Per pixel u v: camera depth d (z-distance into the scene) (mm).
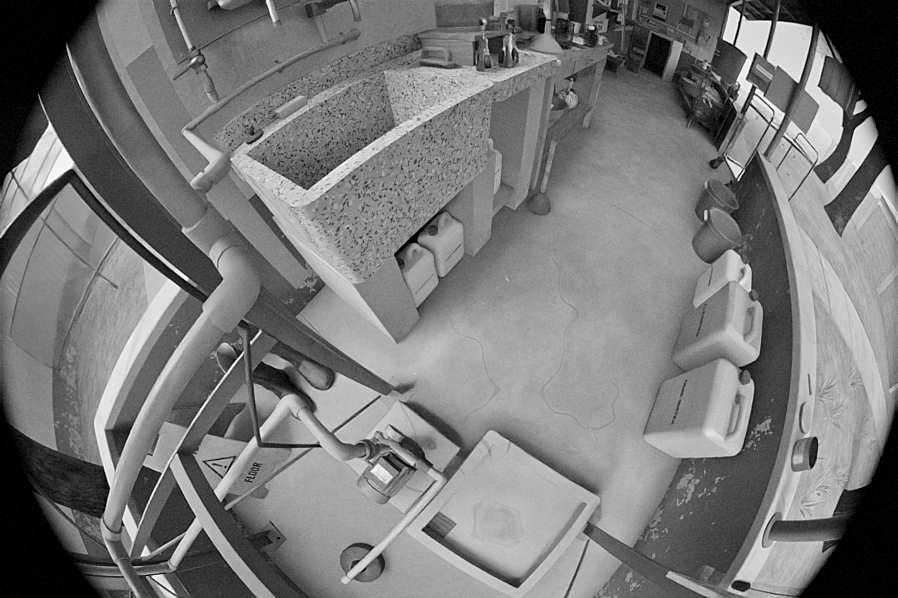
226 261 148
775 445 339
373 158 468
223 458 661
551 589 614
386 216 605
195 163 516
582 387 990
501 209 1441
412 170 580
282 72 562
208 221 146
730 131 1517
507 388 1018
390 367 1089
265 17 386
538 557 672
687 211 1393
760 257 810
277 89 591
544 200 1350
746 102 1152
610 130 1848
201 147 285
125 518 252
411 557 730
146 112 296
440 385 1043
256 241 852
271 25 420
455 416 984
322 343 459
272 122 636
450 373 1063
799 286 477
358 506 833
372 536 773
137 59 169
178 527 432
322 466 908
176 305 657
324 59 637
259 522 770
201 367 843
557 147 1711
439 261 1144
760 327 620
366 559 583
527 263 1271
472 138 690
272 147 620
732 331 643
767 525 188
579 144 1730
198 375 839
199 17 230
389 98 834
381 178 518
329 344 524
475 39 649
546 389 1002
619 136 1804
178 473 257
